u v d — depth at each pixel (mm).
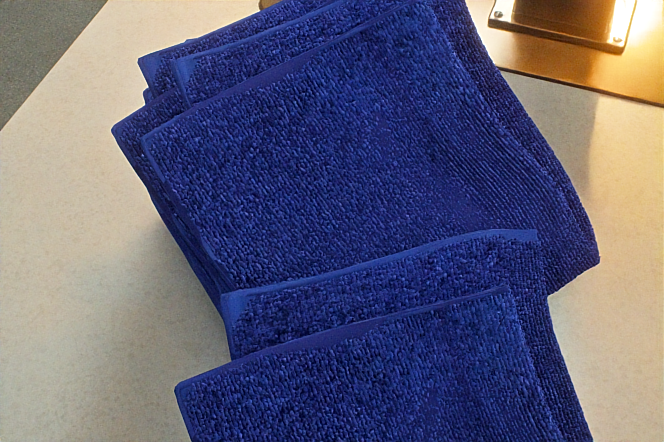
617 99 709
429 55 479
